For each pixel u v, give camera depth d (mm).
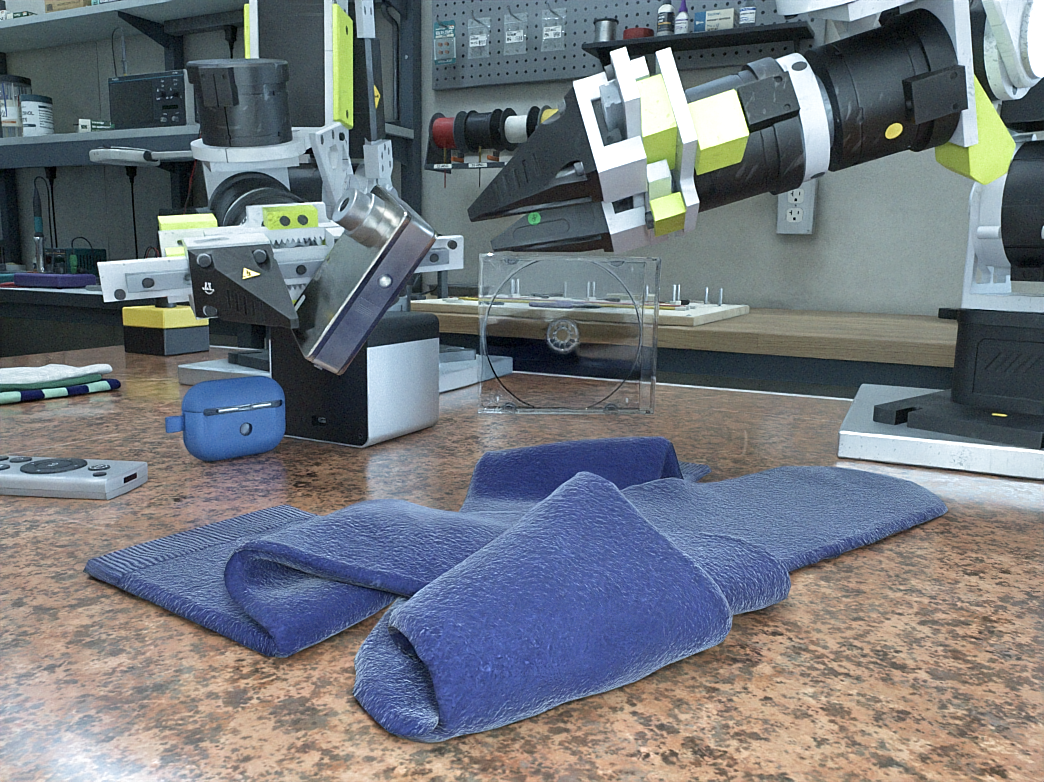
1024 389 552
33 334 3054
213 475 466
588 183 354
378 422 539
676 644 245
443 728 207
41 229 2356
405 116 2169
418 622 220
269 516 378
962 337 580
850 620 295
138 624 281
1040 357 544
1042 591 325
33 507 403
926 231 1700
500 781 201
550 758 210
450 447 545
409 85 2151
